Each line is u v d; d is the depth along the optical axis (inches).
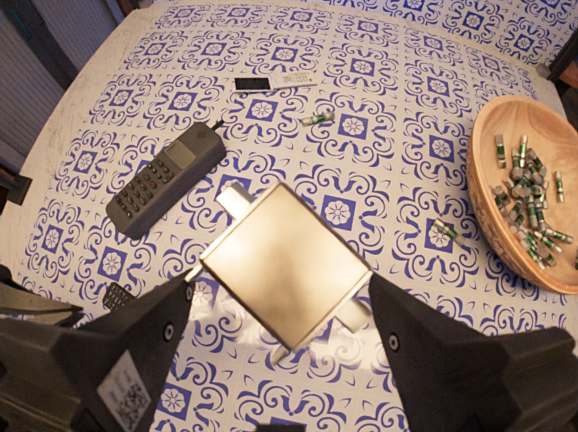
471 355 2.28
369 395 12.22
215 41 20.64
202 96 18.47
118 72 20.15
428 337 3.03
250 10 22.17
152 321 3.34
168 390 12.41
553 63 18.11
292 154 16.63
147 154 17.02
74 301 13.92
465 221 15.02
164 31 21.77
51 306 3.53
